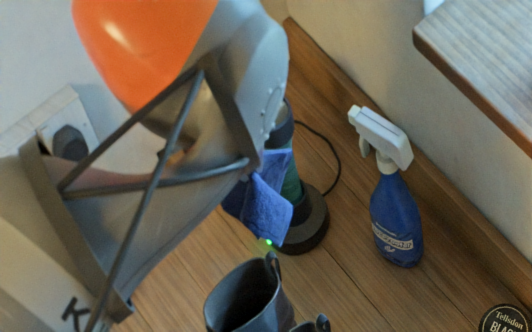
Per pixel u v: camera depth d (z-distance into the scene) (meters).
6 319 0.662
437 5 1.261
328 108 1.605
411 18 1.279
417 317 1.412
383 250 1.446
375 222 1.408
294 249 1.463
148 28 0.701
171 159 1.573
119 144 1.491
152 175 0.664
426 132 1.421
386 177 1.333
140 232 0.712
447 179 1.435
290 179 1.404
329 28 1.510
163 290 1.456
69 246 0.677
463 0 1.259
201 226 1.508
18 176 0.679
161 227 0.722
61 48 1.330
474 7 1.252
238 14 0.733
